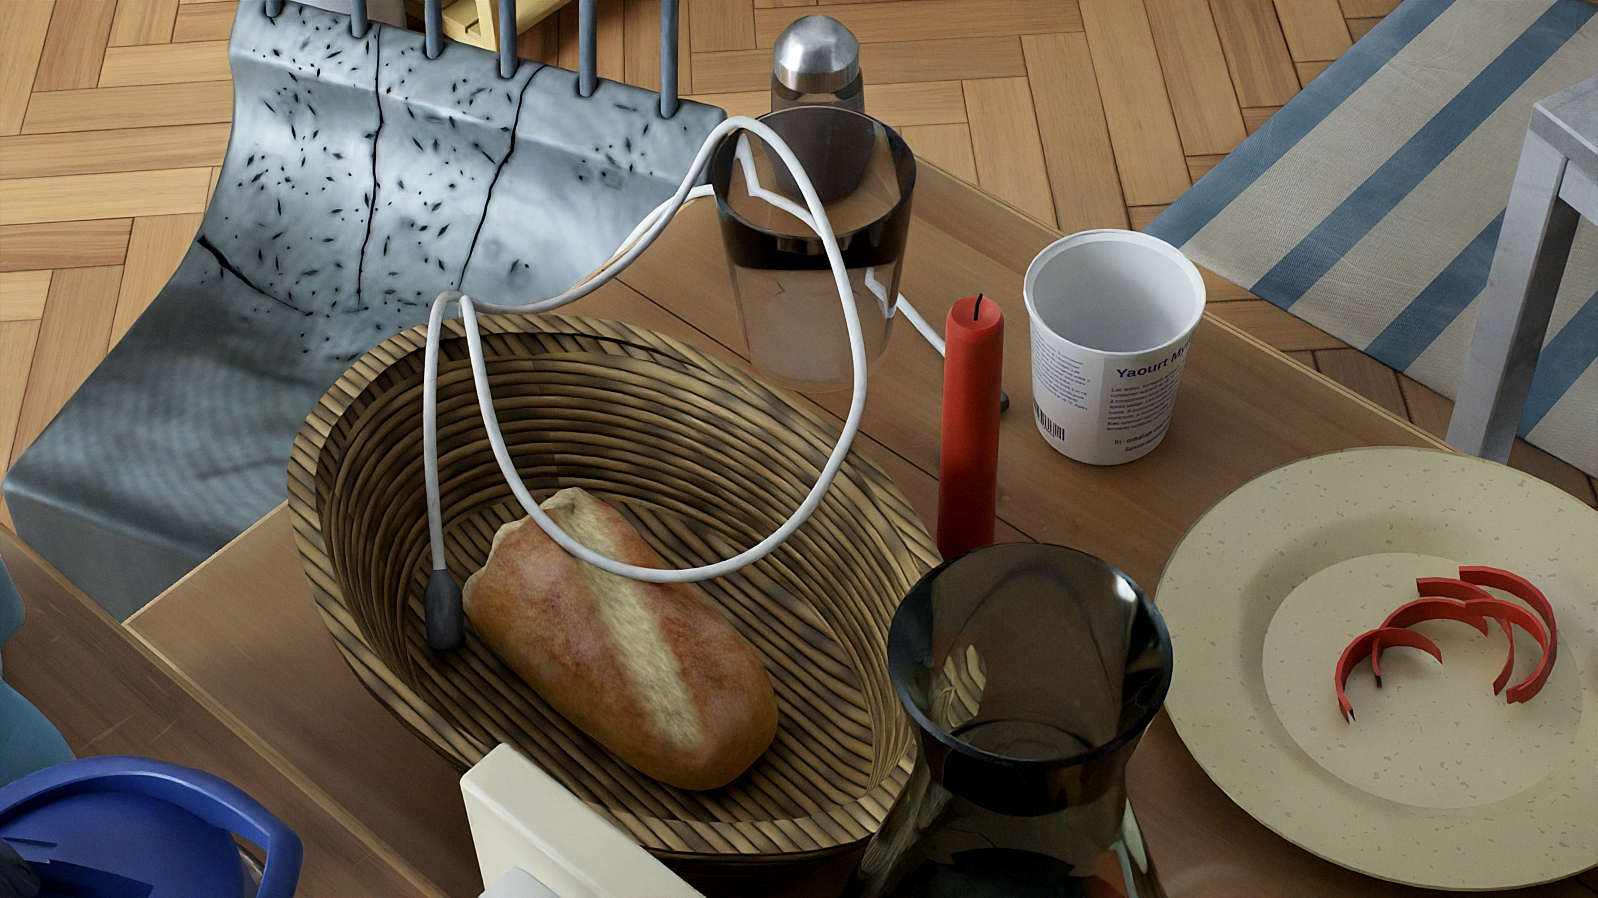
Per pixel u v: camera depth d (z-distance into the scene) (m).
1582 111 1.112
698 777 0.754
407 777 0.786
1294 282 2.000
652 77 2.216
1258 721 0.778
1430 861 0.735
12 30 2.292
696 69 2.222
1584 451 1.860
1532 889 0.746
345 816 0.646
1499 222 2.046
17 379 1.960
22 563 0.710
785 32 0.934
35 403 1.940
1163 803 0.772
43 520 1.270
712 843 0.678
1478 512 0.836
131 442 1.285
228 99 2.209
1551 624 0.786
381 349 0.820
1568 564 0.819
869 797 0.687
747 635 0.816
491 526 0.850
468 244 1.346
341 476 0.797
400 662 0.788
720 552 0.839
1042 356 0.847
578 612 0.762
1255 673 0.798
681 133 1.282
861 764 0.774
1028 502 0.863
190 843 0.408
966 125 2.157
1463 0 2.266
